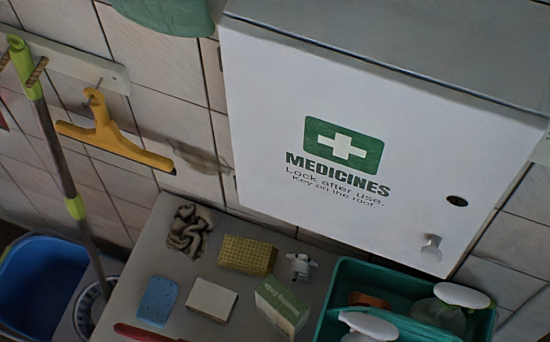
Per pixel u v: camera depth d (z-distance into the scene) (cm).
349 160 88.9
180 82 118.8
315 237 156.7
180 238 160.1
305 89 78.7
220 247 160.1
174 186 161.5
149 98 128.2
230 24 74.3
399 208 95.4
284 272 157.9
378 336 126.0
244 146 96.6
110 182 175.6
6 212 241.9
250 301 155.5
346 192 97.2
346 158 88.8
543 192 106.7
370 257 155.2
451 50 72.9
